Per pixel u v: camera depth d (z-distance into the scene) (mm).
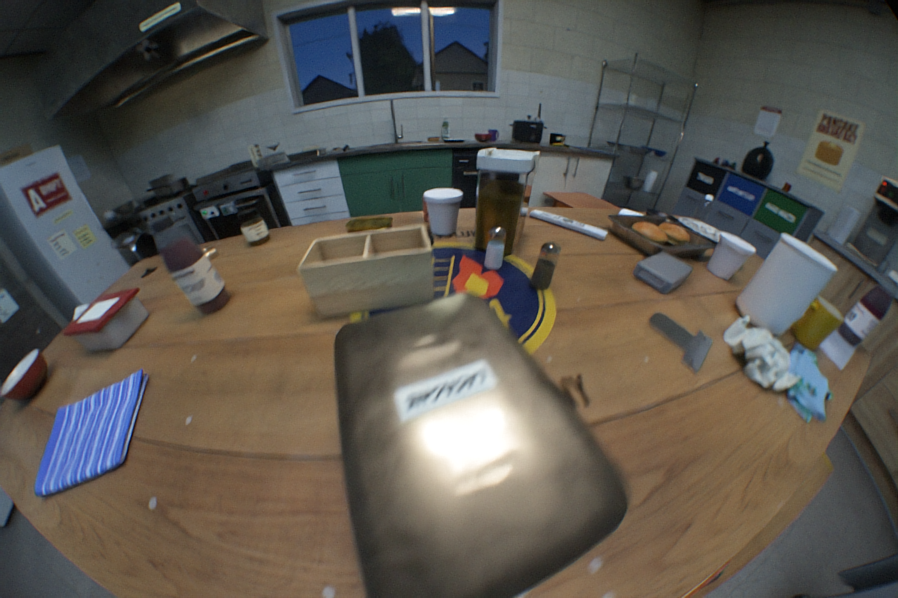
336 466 202
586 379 261
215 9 651
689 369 252
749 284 302
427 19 1356
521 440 160
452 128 1940
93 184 1232
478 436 165
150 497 149
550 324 335
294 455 208
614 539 138
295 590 121
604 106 1671
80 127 913
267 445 213
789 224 841
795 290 204
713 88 1251
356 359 226
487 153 457
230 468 190
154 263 641
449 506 130
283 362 299
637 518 145
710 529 117
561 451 152
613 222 582
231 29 1062
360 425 176
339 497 180
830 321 176
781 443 142
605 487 129
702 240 508
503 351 227
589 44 1394
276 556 138
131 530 118
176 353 310
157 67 1035
